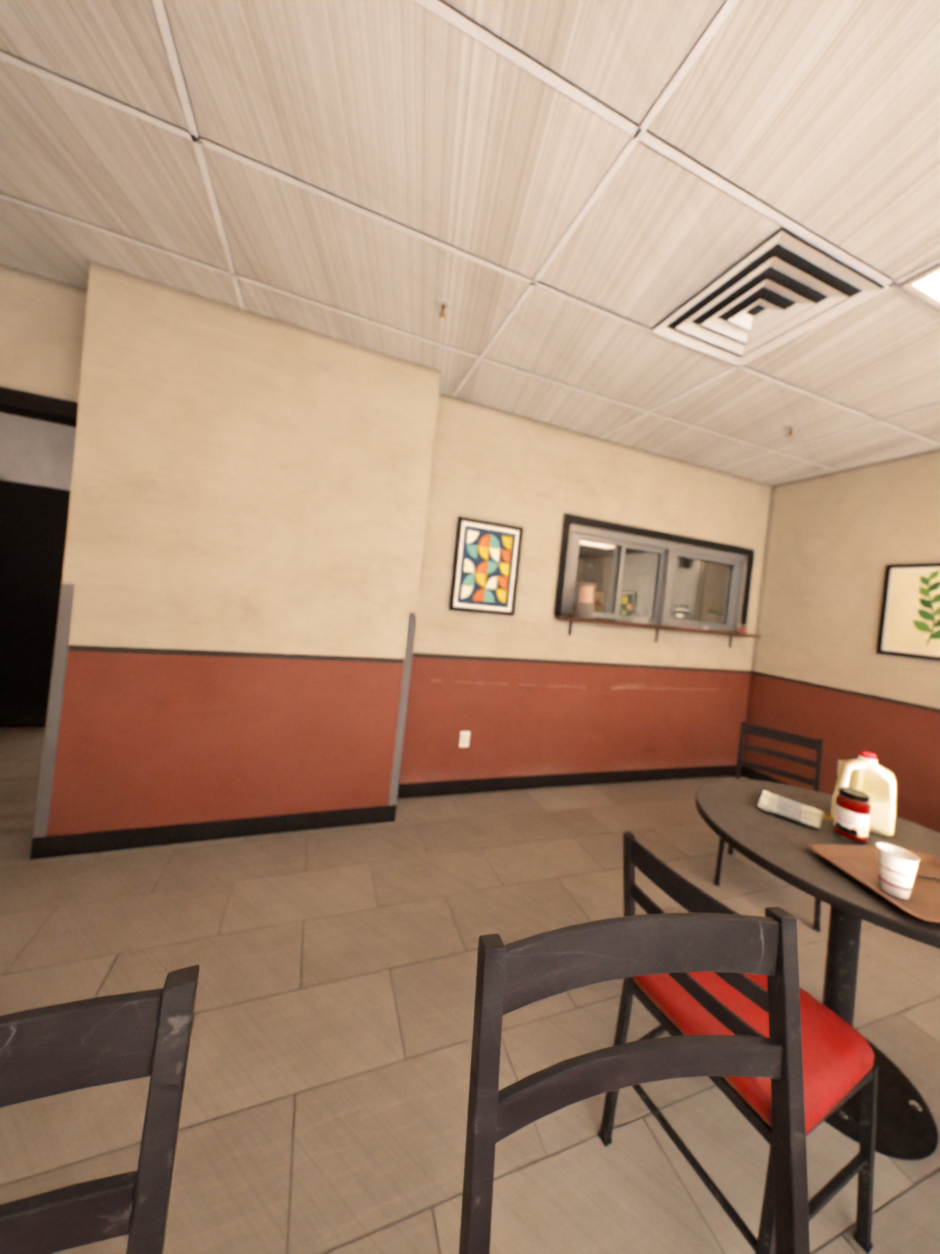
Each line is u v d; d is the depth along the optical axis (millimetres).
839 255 1521
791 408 2568
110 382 1987
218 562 2164
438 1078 1236
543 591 3144
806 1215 444
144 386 2032
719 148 1224
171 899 1797
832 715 3334
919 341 1915
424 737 2867
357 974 1531
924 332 1859
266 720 2274
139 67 1185
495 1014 384
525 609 3097
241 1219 942
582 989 1563
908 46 987
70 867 1934
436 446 2811
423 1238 939
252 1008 1381
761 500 3903
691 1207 1031
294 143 1330
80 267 2000
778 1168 457
